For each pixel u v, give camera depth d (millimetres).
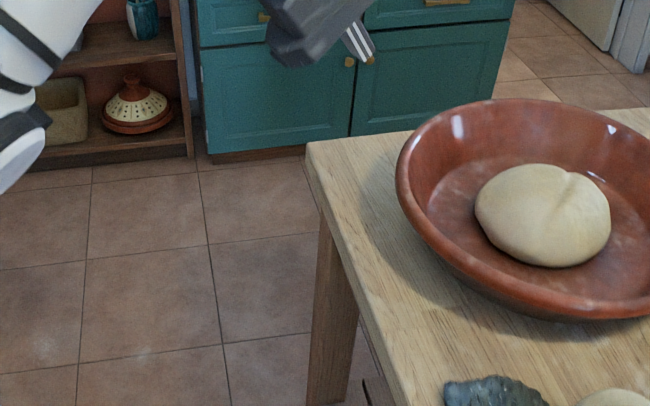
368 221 816
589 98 2571
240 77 2018
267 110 2118
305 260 1917
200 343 1693
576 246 694
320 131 2202
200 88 2119
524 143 873
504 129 871
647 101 2551
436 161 839
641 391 598
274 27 498
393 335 674
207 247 1979
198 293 1831
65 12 384
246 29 1905
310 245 1967
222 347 1681
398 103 2174
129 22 2100
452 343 663
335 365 1218
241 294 1821
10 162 386
